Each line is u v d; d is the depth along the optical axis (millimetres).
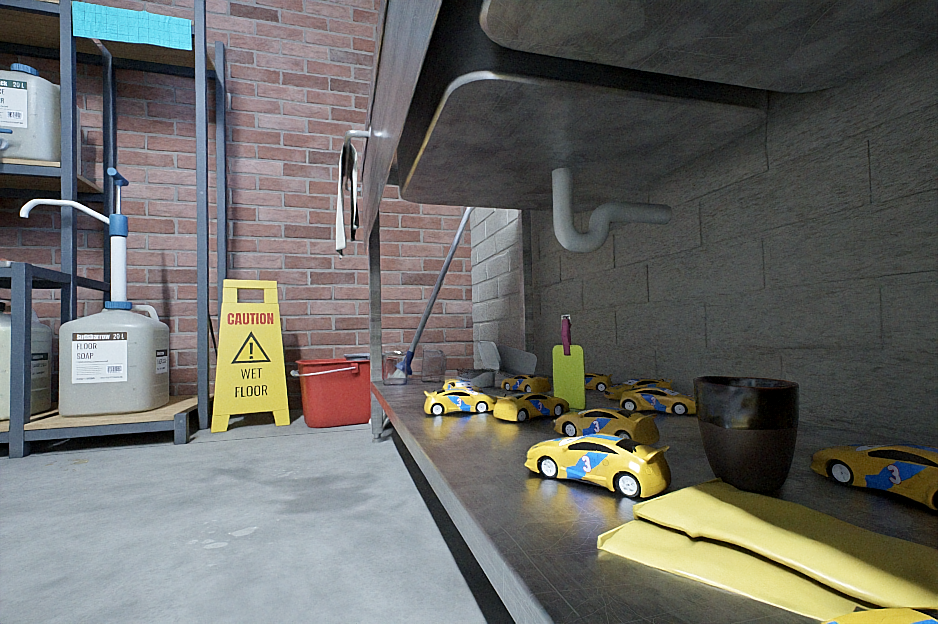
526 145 688
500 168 781
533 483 427
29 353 1428
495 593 600
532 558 286
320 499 962
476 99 551
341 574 657
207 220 1800
